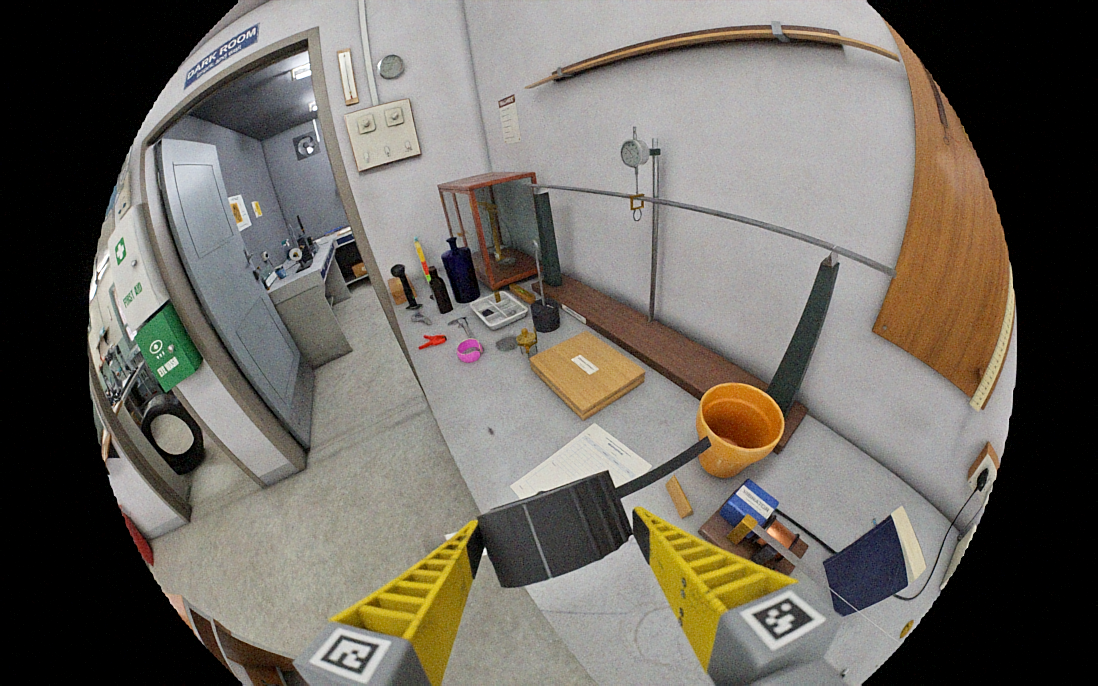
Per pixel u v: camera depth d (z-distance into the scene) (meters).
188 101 0.366
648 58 0.488
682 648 0.263
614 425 0.600
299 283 1.960
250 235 1.922
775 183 0.430
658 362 0.692
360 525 1.178
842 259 0.380
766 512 0.336
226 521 1.063
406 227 1.277
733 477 0.462
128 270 0.422
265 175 2.510
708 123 0.477
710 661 0.051
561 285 1.073
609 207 0.833
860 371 0.409
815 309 0.366
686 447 0.532
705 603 0.062
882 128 0.216
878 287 0.337
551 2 0.564
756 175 0.454
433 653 0.059
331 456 1.527
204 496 1.168
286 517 1.170
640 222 0.762
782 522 0.373
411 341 0.948
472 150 1.267
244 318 1.307
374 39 0.772
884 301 0.325
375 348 2.442
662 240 0.727
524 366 0.783
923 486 0.285
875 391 0.386
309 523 1.160
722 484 0.457
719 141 0.479
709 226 0.596
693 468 0.494
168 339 0.682
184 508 0.969
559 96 0.766
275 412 1.365
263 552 0.970
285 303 1.948
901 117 0.174
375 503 1.280
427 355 0.874
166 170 0.522
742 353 0.654
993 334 0.122
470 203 0.938
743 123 0.420
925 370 0.283
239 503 1.191
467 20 0.897
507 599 0.918
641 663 0.257
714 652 0.051
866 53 0.152
